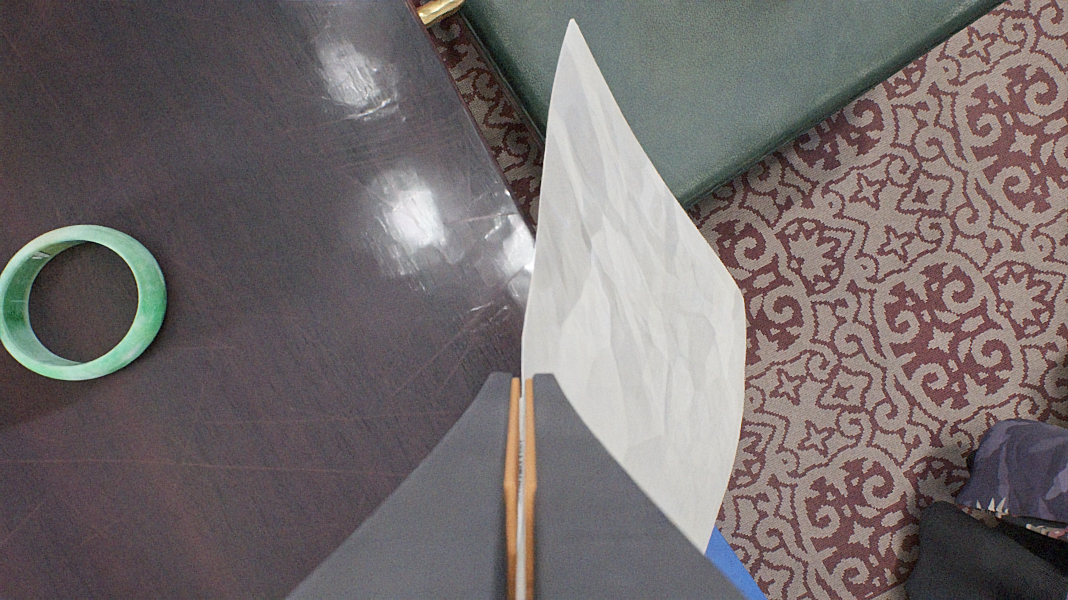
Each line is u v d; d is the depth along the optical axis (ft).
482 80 3.079
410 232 1.141
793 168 3.076
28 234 1.145
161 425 1.148
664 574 0.220
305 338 1.145
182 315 1.145
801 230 3.080
